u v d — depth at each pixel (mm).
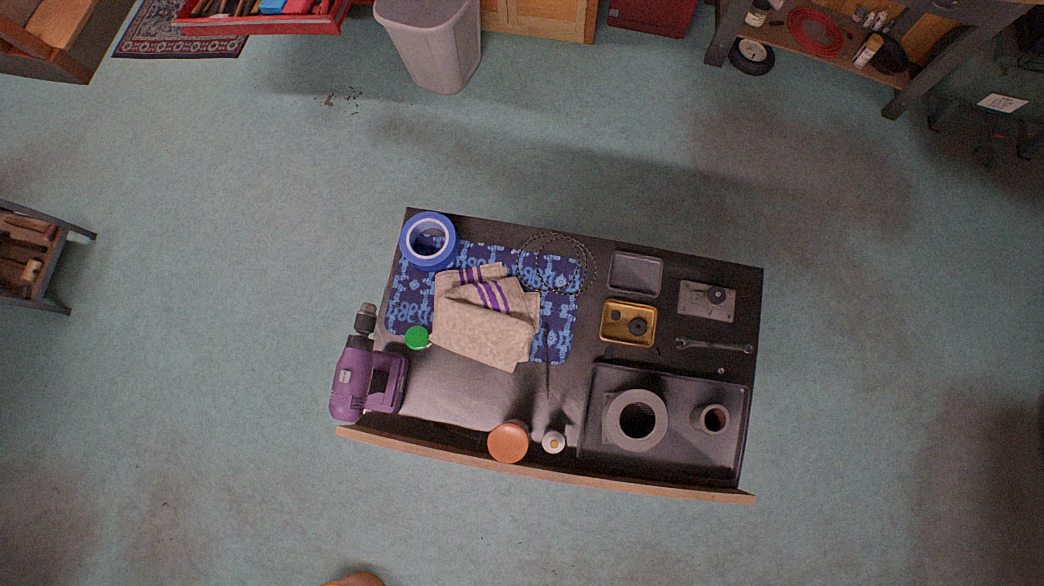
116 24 2271
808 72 2173
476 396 984
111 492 1685
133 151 2083
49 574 1603
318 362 1839
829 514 1684
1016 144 2110
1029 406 1765
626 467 940
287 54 2195
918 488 1692
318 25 1633
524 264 1046
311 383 1819
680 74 2148
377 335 1013
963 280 1916
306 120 2095
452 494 1726
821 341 1855
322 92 2131
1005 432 1738
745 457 1751
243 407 1792
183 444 1747
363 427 948
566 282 1037
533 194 2000
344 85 2138
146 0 2338
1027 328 1856
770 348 1851
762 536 1674
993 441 1729
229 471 1727
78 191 2034
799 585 1615
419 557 1666
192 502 1689
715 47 2034
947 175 2052
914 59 2199
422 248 1055
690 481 941
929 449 1731
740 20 1827
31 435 1738
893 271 1926
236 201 2003
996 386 1790
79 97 2179
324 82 2145
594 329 1016
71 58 2085
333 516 1698
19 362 1818
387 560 1661
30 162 2080
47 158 2085
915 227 1979
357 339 784
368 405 934
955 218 1994
